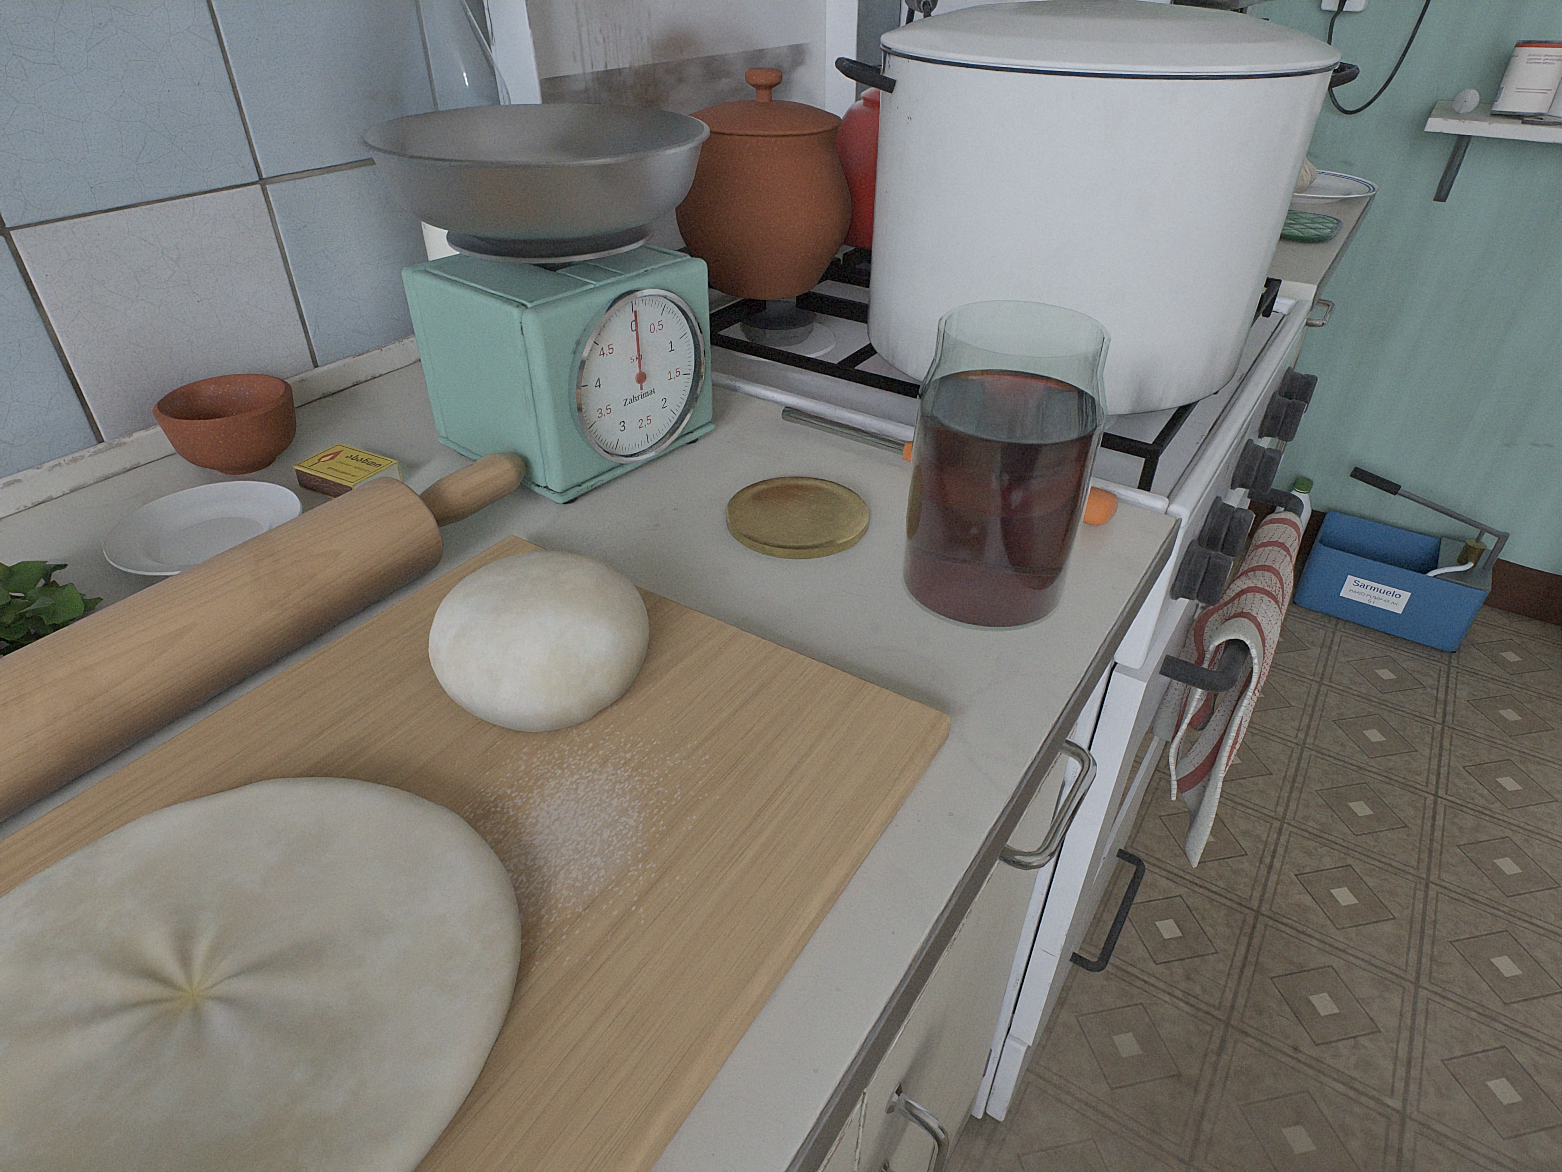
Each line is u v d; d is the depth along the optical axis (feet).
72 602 1.450
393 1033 0.867
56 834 1.120
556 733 1.270
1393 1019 3.916
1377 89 5.393
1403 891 4.443
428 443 2.101
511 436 1.838
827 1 3.402
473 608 1.250
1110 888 4.440
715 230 2.428
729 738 1.265
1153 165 1.680
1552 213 5.227
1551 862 4.593
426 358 1.922
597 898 1.053
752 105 2.405
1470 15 5.029
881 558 1.731
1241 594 2.618
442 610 1.281
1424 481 6.227
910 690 1.428
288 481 1.950
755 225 2.390
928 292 1.989
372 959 0.924
